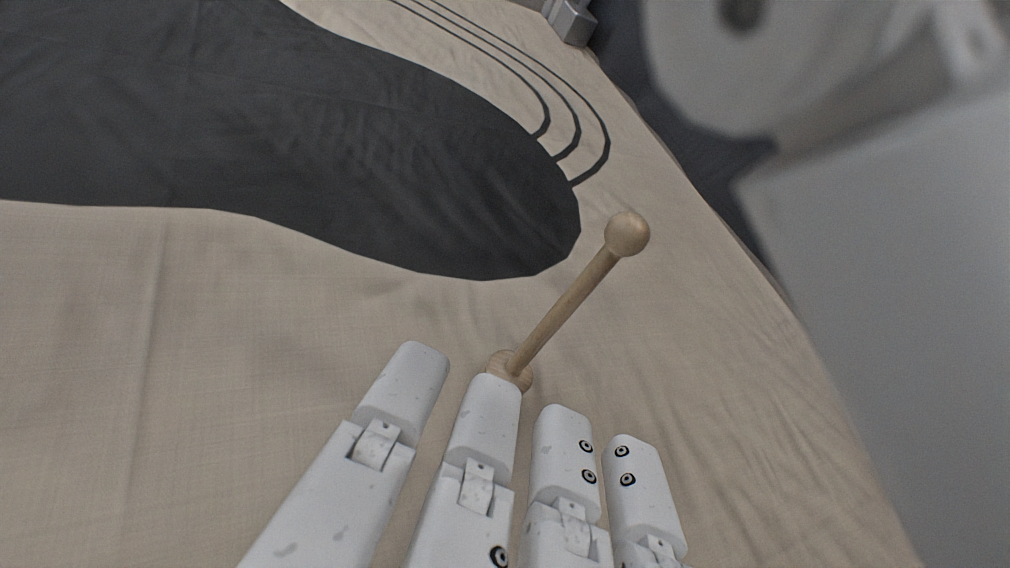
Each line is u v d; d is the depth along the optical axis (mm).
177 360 151
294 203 215
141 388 142
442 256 234
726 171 406
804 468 245
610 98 499
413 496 154
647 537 88
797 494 231
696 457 218
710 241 375
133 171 190
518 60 456
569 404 207
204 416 144
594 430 204
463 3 497
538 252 269
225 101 240
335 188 233
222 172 209
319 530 59
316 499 62
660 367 249
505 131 349
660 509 93
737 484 218
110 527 119
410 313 203
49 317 144
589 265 129
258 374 159
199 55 256
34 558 110
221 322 165
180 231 181
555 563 70
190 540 124
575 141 390
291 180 224
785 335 328
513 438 94
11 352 134
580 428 106
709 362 270
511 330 221
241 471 139
